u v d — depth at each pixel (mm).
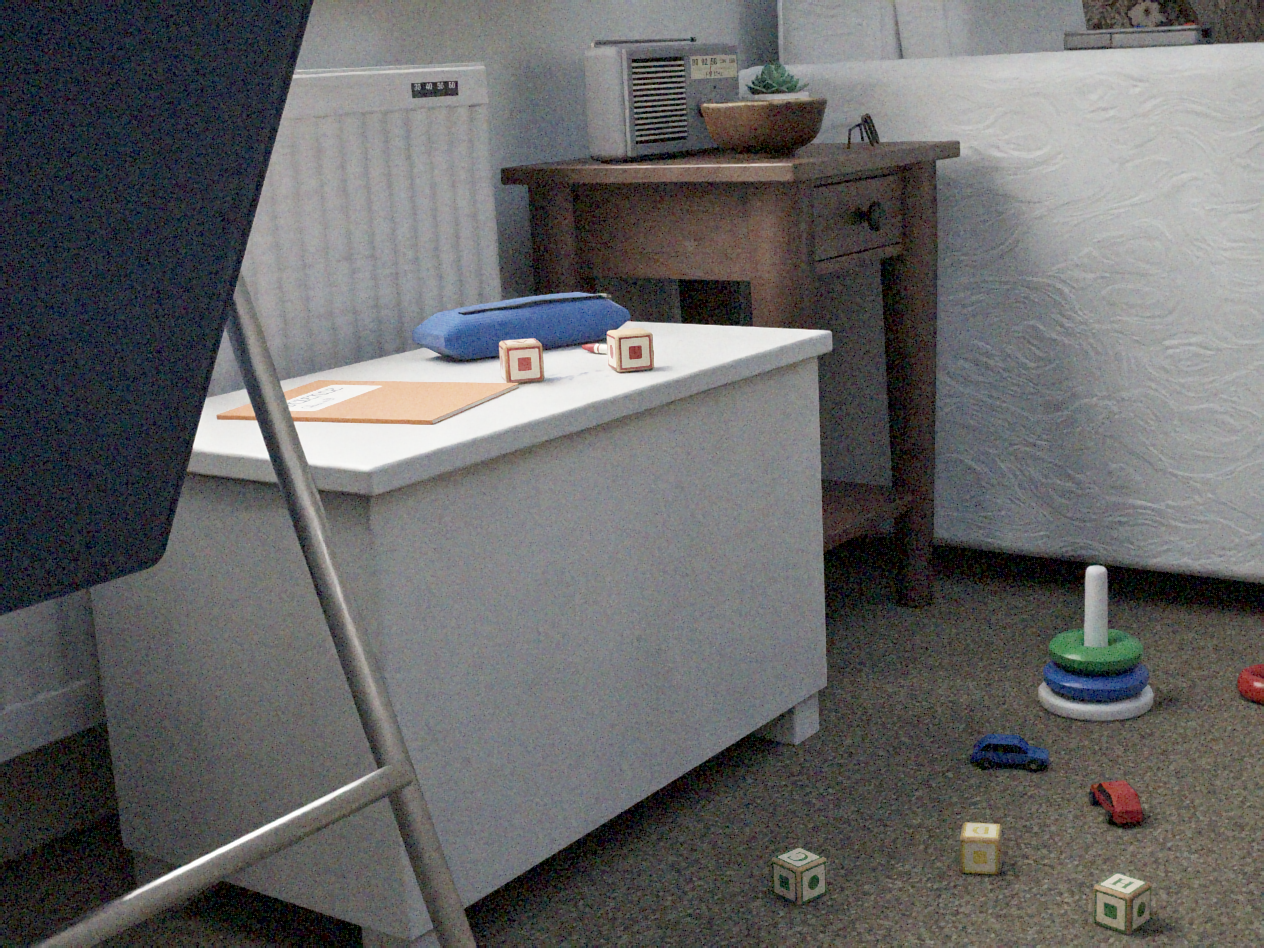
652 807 1671
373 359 1840
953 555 2461
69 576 960
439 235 1914
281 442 992
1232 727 1784
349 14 1905
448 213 1915
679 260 1978
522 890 1513
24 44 738
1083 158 2093
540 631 1423
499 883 1407
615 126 1983
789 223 1867
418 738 1313
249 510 1328
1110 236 2091
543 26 2175
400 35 1972
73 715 1564
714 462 1614
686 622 1598
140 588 1427
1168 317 2073
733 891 1490
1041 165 2123
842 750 1784
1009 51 2431
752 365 1630
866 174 2028
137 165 828
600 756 1506
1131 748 1746
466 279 1955
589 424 1433
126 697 1469
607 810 1522
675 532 1571
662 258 1990
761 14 2581
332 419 1406
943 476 2291
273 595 1332
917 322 2139
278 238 1724
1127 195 2069
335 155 1770
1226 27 3696
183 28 802
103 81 783
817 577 1790
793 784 1707
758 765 1758
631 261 2016
